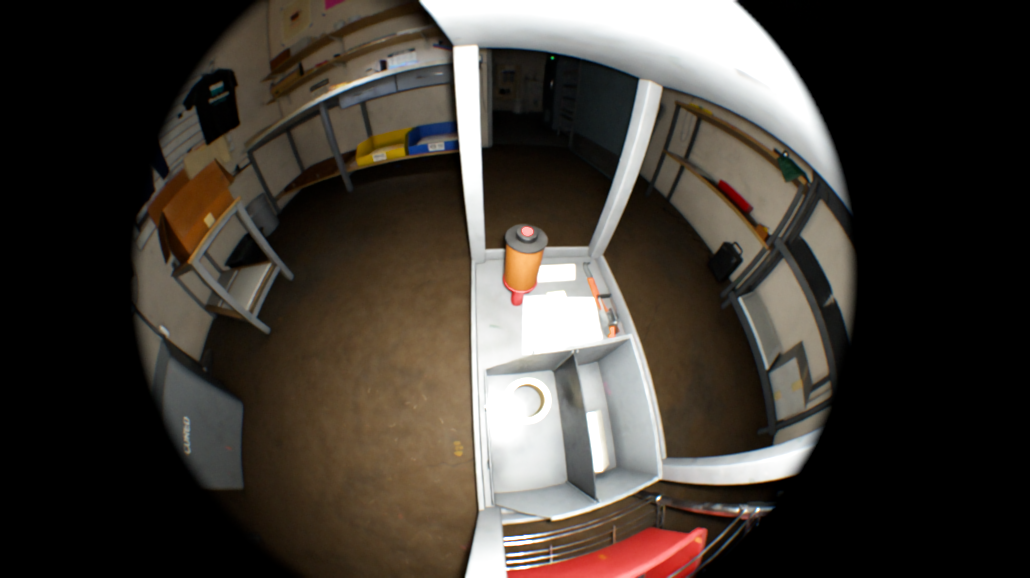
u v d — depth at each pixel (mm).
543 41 178
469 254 947
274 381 489
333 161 1457
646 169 1642
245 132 654
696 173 826
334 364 596
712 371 511
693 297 767
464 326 724
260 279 637
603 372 441
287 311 721
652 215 1224
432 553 196
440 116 1661
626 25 61
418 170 1619
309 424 425
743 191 608
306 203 1471
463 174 432
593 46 151
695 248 1015
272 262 712
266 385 463
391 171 1668
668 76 146
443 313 756
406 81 876
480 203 496
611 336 519
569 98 1861
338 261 935
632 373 326
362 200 1342
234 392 360
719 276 804
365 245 1006
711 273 870
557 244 990
